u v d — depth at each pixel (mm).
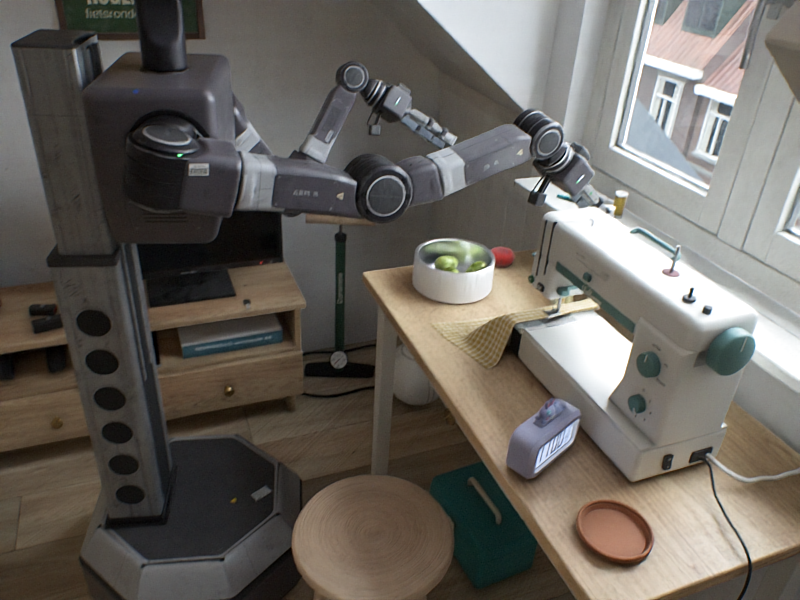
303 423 2176
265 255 2015
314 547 1225
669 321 916
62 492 1873
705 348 898
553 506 962
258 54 1935
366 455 2067
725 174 1260
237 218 1923
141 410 1330
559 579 1722
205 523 1492
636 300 973
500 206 1947
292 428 2153
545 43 1592
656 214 1444
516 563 1696
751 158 1201
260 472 1633
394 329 1510
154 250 1879
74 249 1152
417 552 1229
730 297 939
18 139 1814
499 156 1124
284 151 2107
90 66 1036
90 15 1725
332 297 2447
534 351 1204
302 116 2073
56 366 1857
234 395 2048
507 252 1576
